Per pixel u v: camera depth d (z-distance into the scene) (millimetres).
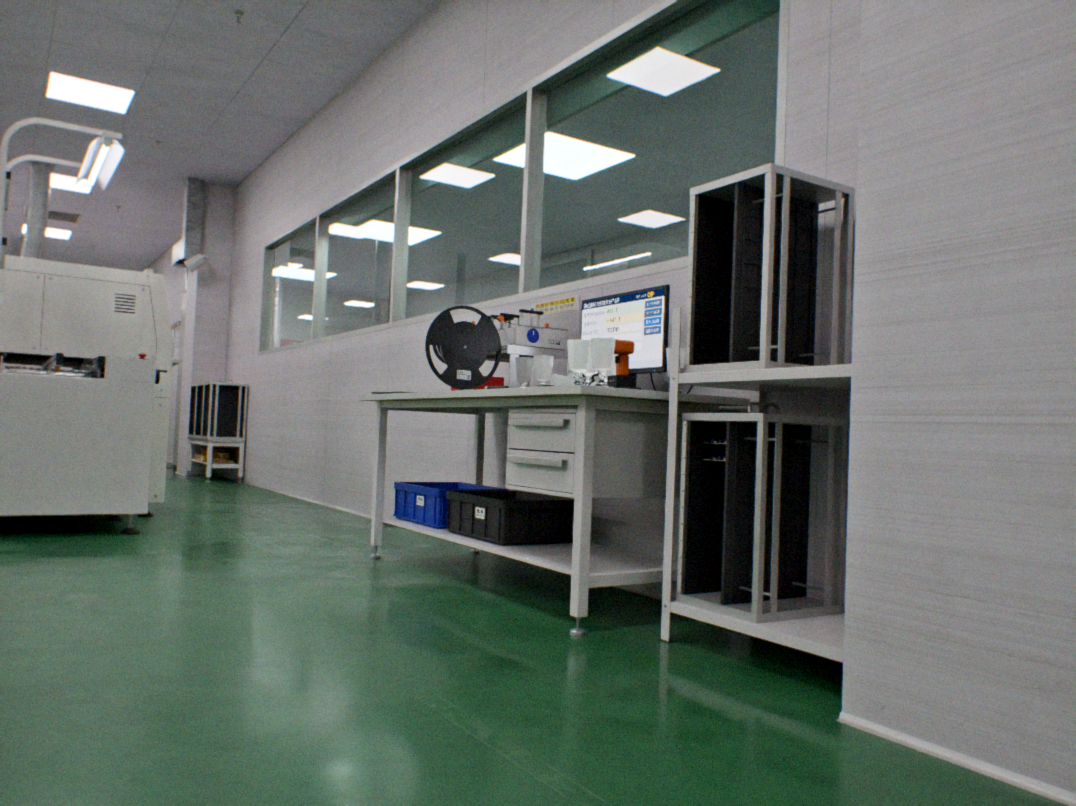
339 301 9995
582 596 2570
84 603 2730
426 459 4998
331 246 7374
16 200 10444
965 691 1648
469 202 5773
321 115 7025
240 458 8465
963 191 1706
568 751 1623
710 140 4395
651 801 1415
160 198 10070
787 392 2758
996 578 1609
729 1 3222
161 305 5200
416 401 3618
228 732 1650
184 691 1888
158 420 5186
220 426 8496
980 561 1637
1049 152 1569
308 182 7228
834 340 2456
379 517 3934
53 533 4305
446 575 3536
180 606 2744
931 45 1782
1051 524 1531
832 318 2452
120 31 5750
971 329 1676
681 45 3440
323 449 6541
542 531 3266
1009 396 1607
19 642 2235
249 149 8126
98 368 4341
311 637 2413
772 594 2309
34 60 6279
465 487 4138
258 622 2568
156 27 5670
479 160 4857
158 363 5189
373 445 5697
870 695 1822
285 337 9648
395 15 5370
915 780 1551
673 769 1556
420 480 5051
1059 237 1546
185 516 5301
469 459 4552
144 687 1904
